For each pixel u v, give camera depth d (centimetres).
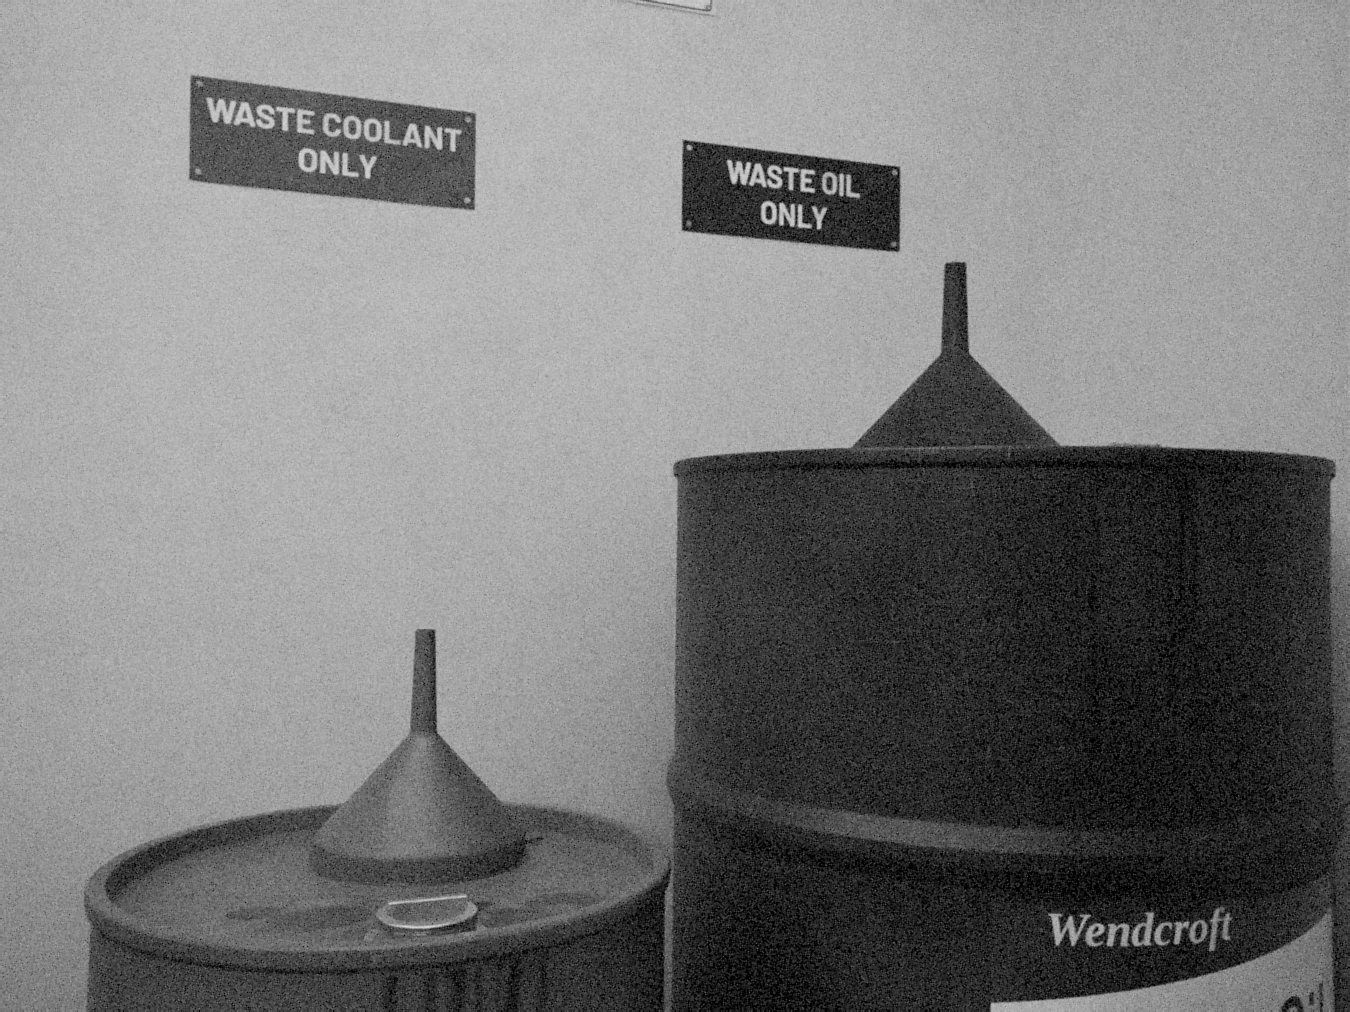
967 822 91.9
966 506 92.6
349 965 72.6
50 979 128.6
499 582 145.3
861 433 162.2
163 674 132.8
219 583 134.9
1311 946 98.1
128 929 76.7
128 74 133.2
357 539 139.9
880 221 163.8
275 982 73.0
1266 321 138.0
